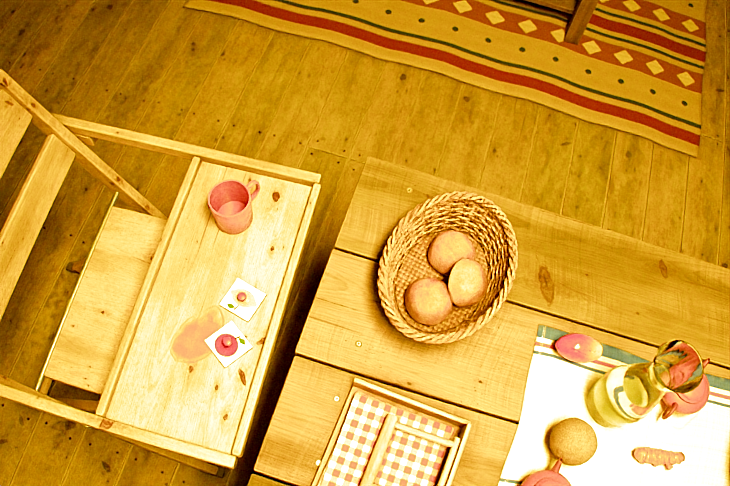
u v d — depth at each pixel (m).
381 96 2.263
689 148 2.253
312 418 1.060
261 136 2.167
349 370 1.102
